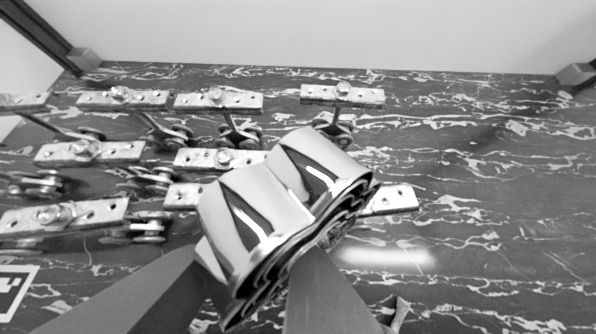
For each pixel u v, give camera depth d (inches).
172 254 3.39
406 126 15.84
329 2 14.11
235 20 15.41
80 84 17.60
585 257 11.56
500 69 18.55
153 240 10.65
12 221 7.67
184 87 17.57
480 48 16.78
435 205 12.89
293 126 15.72
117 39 17.14
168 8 14.80
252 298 2.63
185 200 8.09
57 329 2.10
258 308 3.26
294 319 2.12
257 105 10.50
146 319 2.27
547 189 13.49
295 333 1.97
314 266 2.97
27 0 14.64
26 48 15.87
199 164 8.85
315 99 10.85
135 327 2.13
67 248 11.48
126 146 9.24
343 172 2.37
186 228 12.06
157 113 16.18
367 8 14.37
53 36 16.50
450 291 10.71
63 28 16.43
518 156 14.67
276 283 2.96
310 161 2.52
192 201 8.07
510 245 11.82
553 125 16.05
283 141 2.80
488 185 13.58
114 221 7.68
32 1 14.69
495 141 15.27
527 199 13.15
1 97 10.27
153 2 14.48
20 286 10.59
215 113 10.70
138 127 15.51
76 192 13.03
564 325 10.09
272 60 18.49
